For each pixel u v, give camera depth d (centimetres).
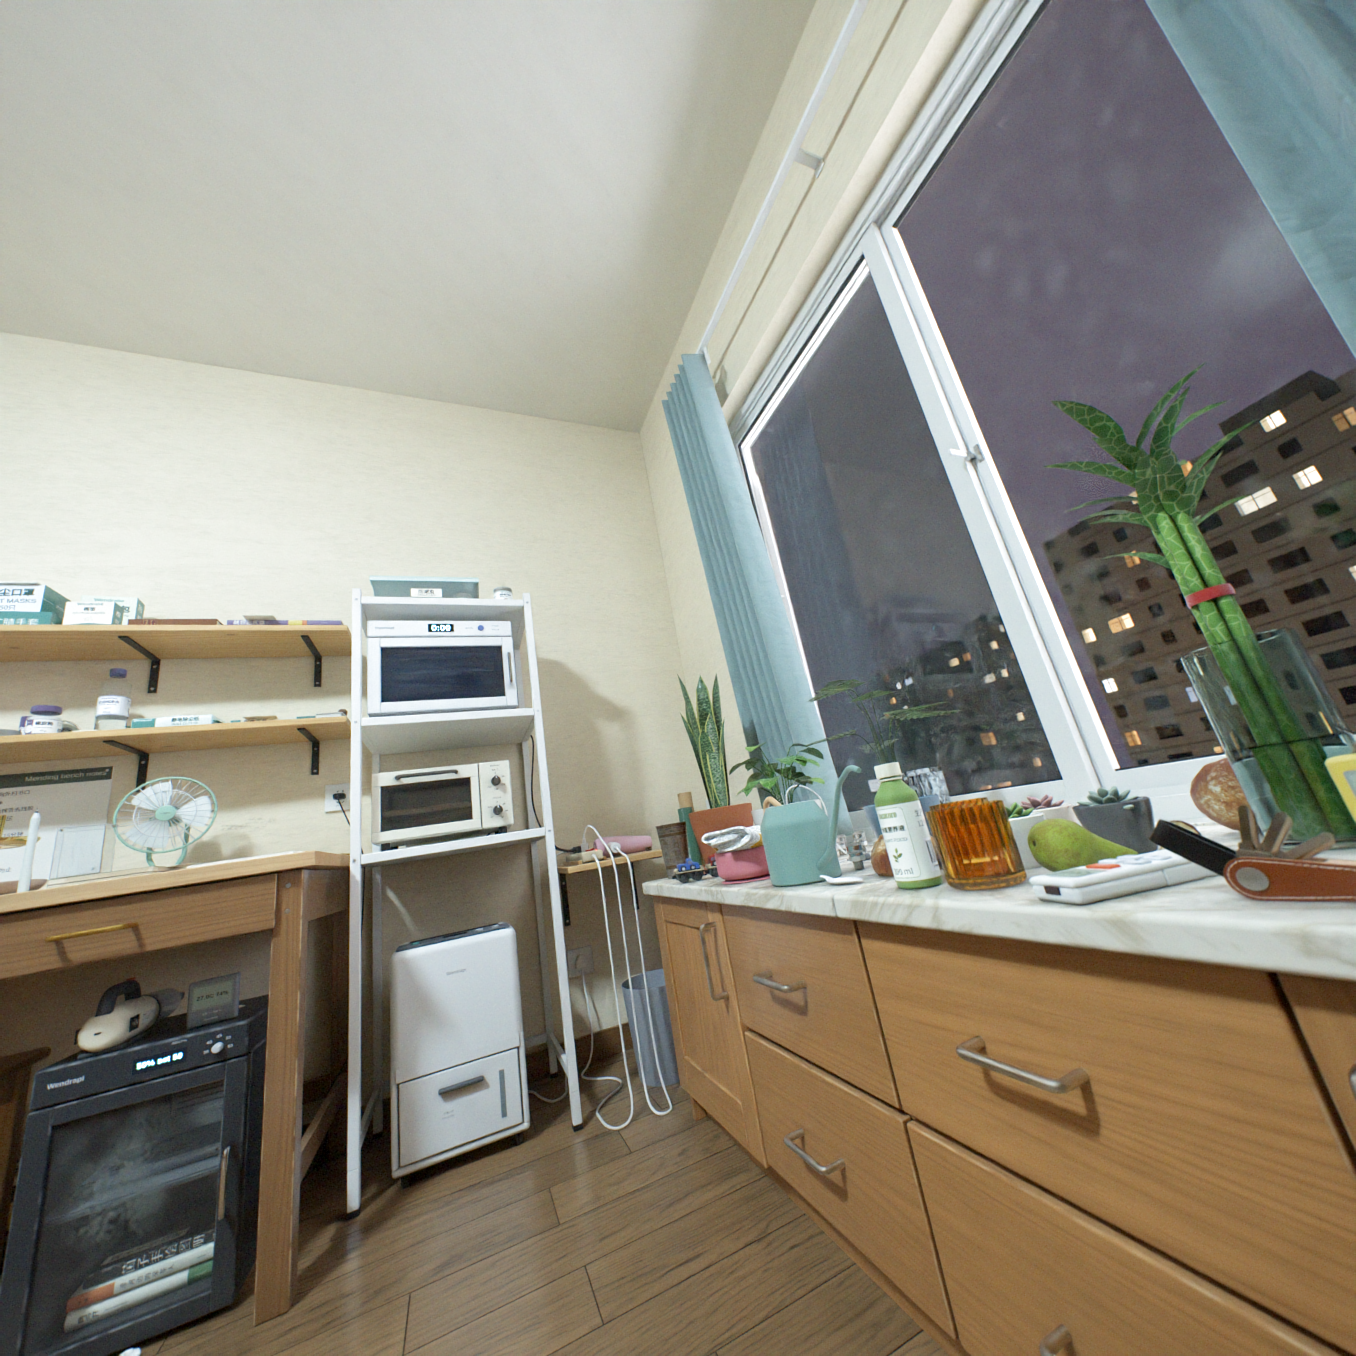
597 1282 81.7
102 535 165.0
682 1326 72.0
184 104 131.8
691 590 215.9
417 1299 84.5
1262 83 59.3
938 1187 56.7
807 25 136.1
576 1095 129.3
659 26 132.5
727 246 177.6
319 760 166.7
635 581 233.1
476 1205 105.5
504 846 178.2
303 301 179.8
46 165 138.1
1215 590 53.1
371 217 160.4
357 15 122.9
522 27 128.9
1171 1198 37.7
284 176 148.0
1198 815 76.3
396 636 150.9
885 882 69.4
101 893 92.5
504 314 195.5
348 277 175.1
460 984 129.3
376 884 159.2
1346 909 30.7
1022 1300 48.5
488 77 136.1
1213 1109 35.4
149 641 148.7
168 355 189.6
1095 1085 42.0
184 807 139.1
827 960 72.3
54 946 89.2
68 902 90.7
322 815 162.2
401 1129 116.6
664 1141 116.4
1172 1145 37.5
